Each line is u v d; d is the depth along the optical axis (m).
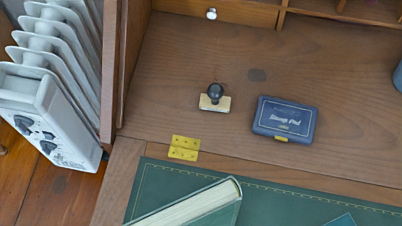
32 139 1.216
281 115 0.775
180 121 0.794
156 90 0.817
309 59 0.834
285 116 0.774
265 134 0.773
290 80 0.819
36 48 1.045
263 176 0.753
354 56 0.834
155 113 0.800
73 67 1.159
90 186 1.530
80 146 1.253
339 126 0.783
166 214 0.527
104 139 0.771
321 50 0.840
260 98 0.788
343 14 0.777
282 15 0.810
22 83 1.037
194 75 0.827
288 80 0.819
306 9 0.783
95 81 1.316
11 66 1.025
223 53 0.843
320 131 0.781
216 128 0.787
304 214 0.728
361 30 0.855
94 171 1.432
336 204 0.733
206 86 0.818
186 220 0.524
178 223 0.523
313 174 0.753
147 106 0.806
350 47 0.841
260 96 0.790
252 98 0.807
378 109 0.794
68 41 1.115
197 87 0.818
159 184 0.752
